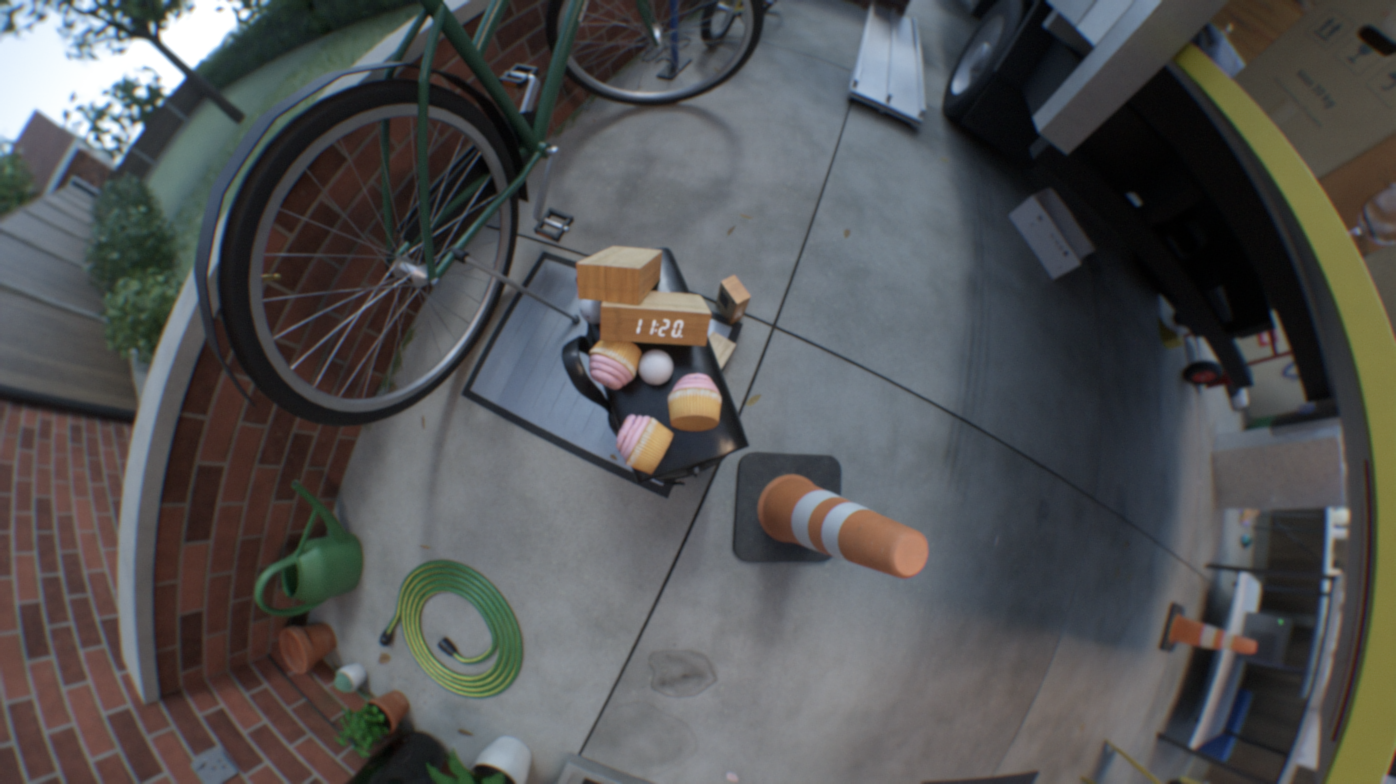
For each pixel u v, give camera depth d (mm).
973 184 997
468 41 310
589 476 770
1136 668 556
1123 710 513
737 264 883
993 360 836
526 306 853
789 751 618
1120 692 542
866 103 1079
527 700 647
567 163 971
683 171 958
